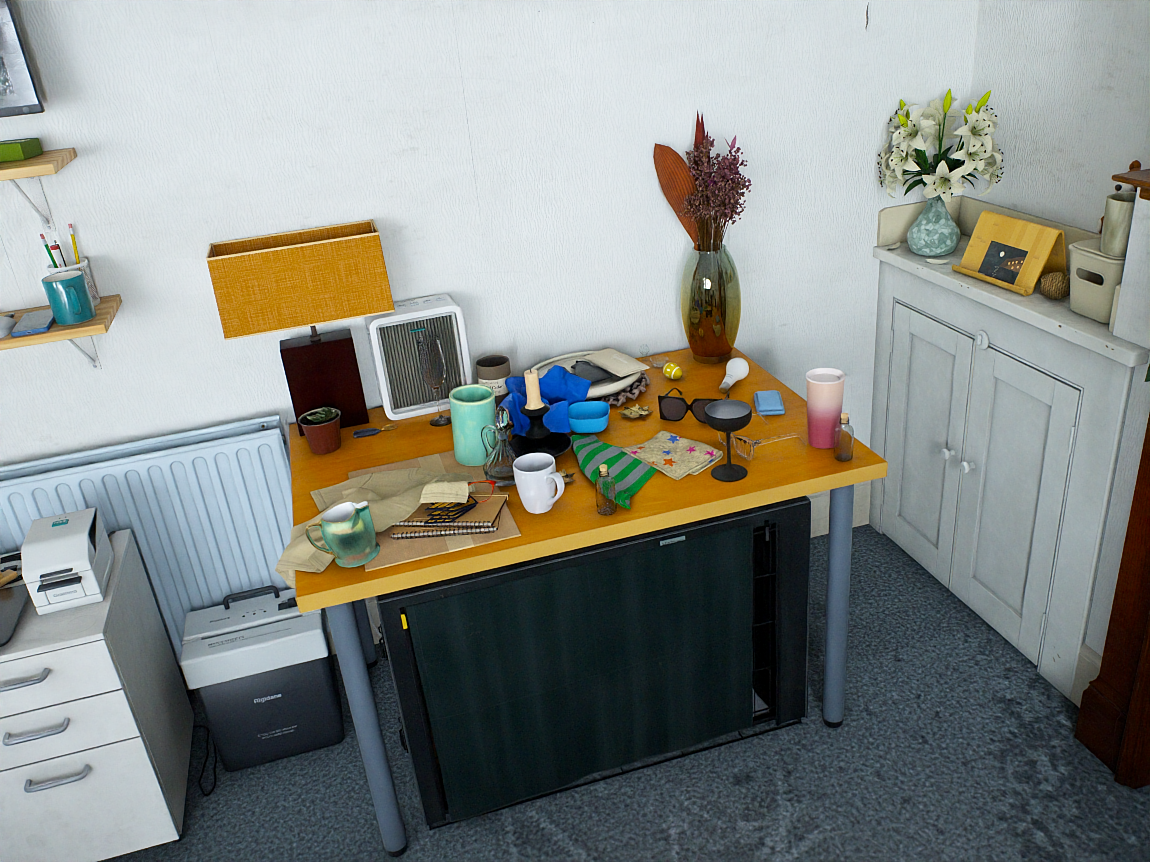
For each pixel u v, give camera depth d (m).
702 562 2.039
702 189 2.313
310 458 2.223
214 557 2.360
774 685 2.420
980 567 2.591
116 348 2.258
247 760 2.352
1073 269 2.085
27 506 2.182
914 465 2.804
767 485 1.925
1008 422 2.360
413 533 1.852
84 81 2.024
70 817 1.997
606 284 2.541
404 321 2.299
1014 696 2.357
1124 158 2.169
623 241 2.506
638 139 2.408
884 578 2.839
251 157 2.174
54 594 1.913
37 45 1.975
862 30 2.457
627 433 2.195
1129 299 1.936
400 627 1.895
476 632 1.940
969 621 2.628
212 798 2.286
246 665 2.229
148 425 2.352
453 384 2.412
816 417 2.015
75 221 2.126
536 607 1.959
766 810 2.111
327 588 1.731
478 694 1.997
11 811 1.952
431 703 1.979
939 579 2.777
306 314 2.181
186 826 2.215
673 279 2.589
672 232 2.534
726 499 1.892
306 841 2.145
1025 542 2.389
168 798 2.069
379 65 2.172
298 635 2.239
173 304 2.254
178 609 2.396
